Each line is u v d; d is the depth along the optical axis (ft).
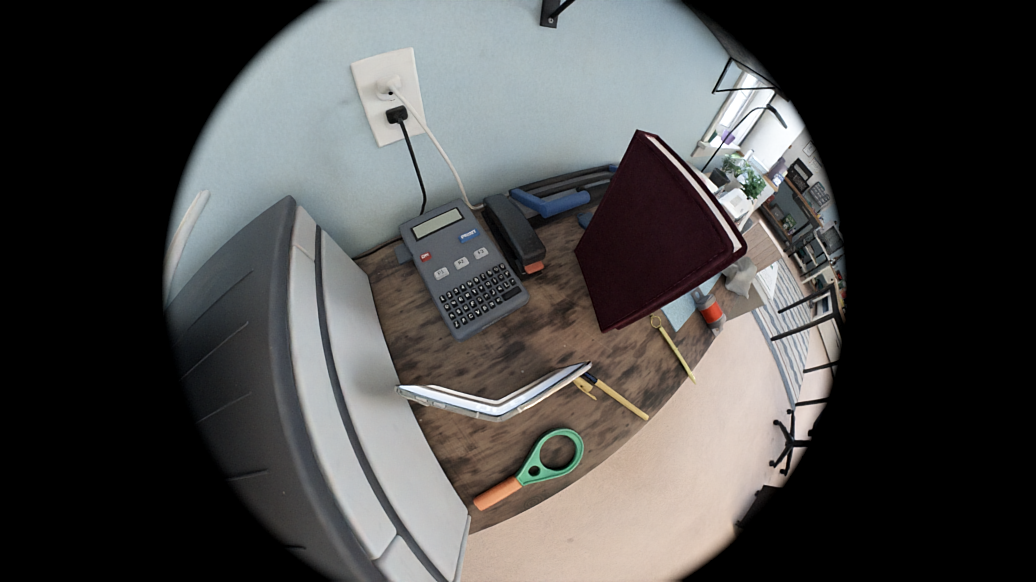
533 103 0.852
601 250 0.840
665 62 0.739
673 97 1.061
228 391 0.183
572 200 0.929
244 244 0.334
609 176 1.189
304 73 0.298
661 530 1.729
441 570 0.220
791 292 4.216
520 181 1.334
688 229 0.403
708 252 0.356
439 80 0.585
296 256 0.403
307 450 0.201
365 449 0.348
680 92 1.019
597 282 0.908
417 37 0.398
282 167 0.496
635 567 1.393
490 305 0.841
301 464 0.174
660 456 2.433
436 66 0.528
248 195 0.456
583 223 1.163
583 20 0.477
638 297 0.641
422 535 0.277
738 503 1.578
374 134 0.637
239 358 0.217
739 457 2.133
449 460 0.666
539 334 0.913
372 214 0.968
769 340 3.326
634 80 0.858
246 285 0.284
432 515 0.368
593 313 0.965
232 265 0.303
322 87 0.378
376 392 0.540
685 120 1.382
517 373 0.837
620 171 0.614
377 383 0.575
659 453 2.460
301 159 0.530
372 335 0.718
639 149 0.496
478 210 1.212
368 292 0.868
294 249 0.404
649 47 0.632
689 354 0.880
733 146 2.436
